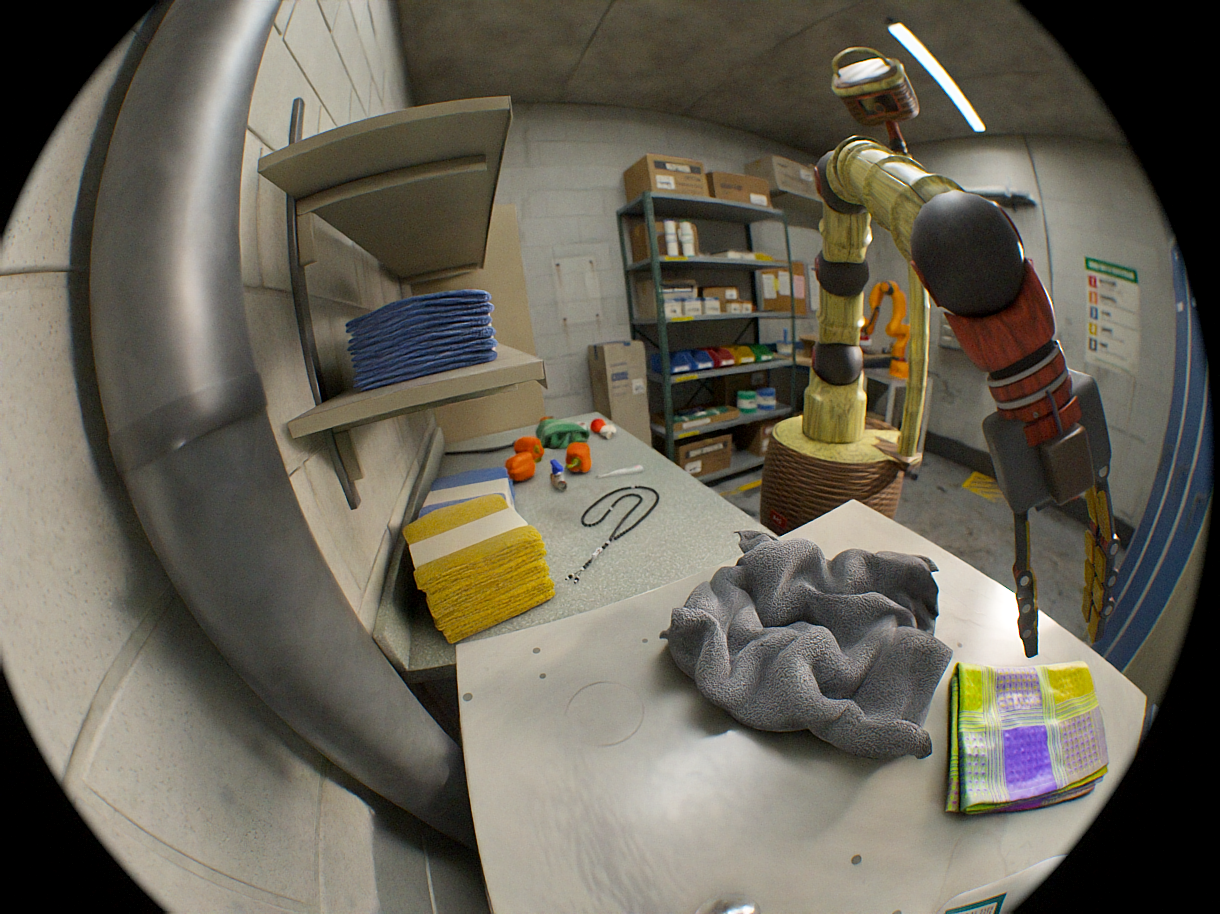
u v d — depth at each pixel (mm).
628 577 575
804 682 212
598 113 1857
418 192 424
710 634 268
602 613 407
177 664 89
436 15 672
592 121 1873
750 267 2319
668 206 1995
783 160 1983
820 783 165
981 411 1866
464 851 289
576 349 2424
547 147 1876
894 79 223
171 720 62
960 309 123
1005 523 1339
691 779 204
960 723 135
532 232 2072
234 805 65
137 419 67
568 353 2416
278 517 140
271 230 263
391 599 454
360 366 379
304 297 349
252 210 214
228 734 100
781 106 1626
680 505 765
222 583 104
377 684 185
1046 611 658
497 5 706
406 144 277
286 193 280
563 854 153
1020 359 94
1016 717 95
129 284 50
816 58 939
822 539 457
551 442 1184
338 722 149
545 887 124
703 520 699
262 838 63
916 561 276
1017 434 104
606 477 944
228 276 103
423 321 394
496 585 479
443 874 207
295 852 77
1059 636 124
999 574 1048
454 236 721
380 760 169
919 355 507
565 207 2070
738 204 1931
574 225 2131
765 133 2129
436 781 209
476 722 275
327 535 360
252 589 117
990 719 117
